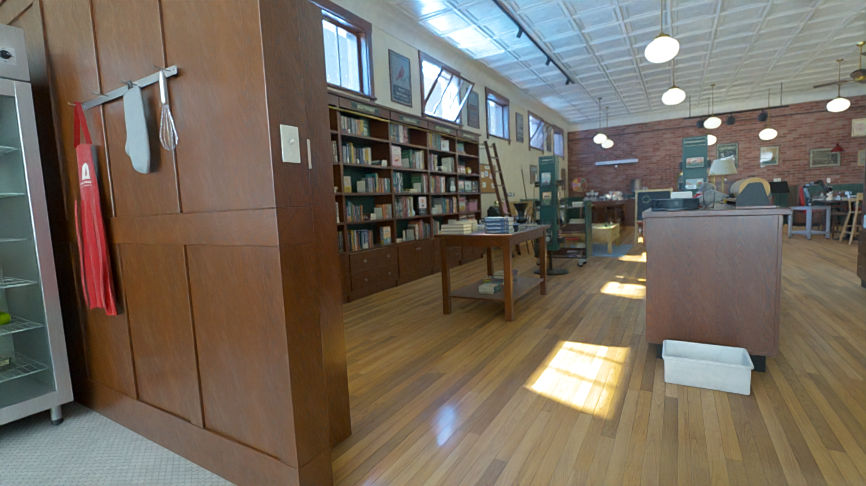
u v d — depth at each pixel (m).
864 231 3.934
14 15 2.199
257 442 1.467
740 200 2.289
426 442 1.777
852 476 1.430
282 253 1.286
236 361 1.480
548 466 1.577
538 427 1.851
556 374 2.401
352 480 1.552
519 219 3.972
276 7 1.257
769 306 2.228
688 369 2.165
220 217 1.415
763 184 2.257
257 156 1.280
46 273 1.975
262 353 1.395
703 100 11.561
